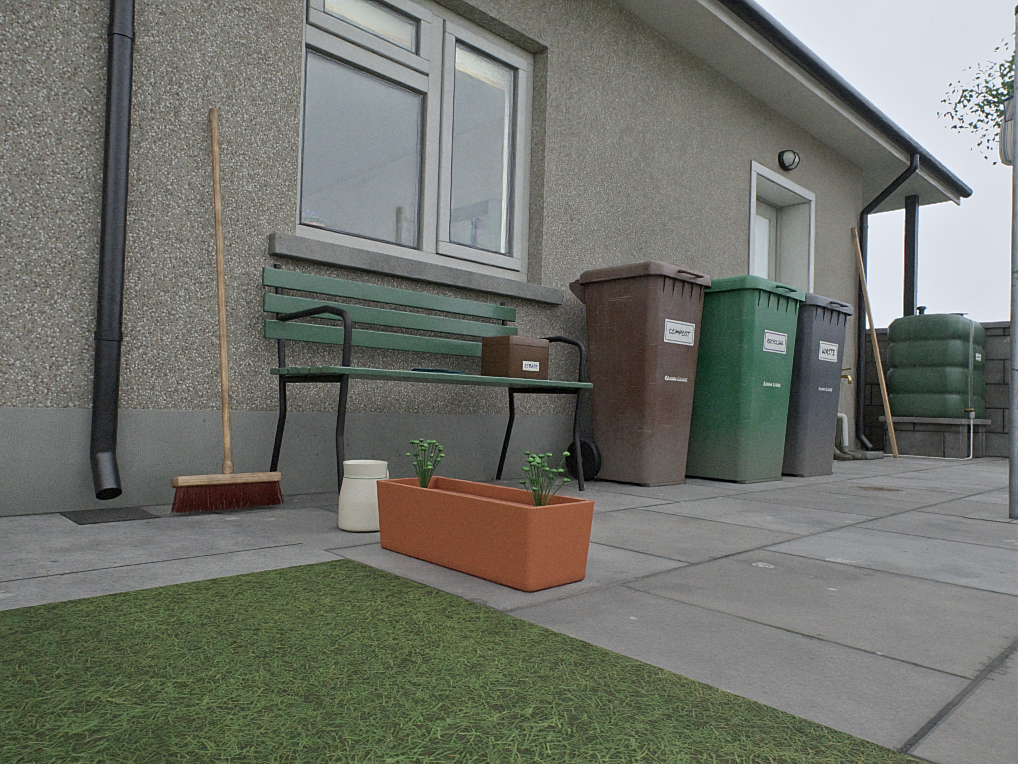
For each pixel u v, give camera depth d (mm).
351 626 1074
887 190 6047
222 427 2128
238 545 1633
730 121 4686
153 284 2197
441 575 1405
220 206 2253
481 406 3146
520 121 3430
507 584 1327
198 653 946
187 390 2267
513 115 3418
